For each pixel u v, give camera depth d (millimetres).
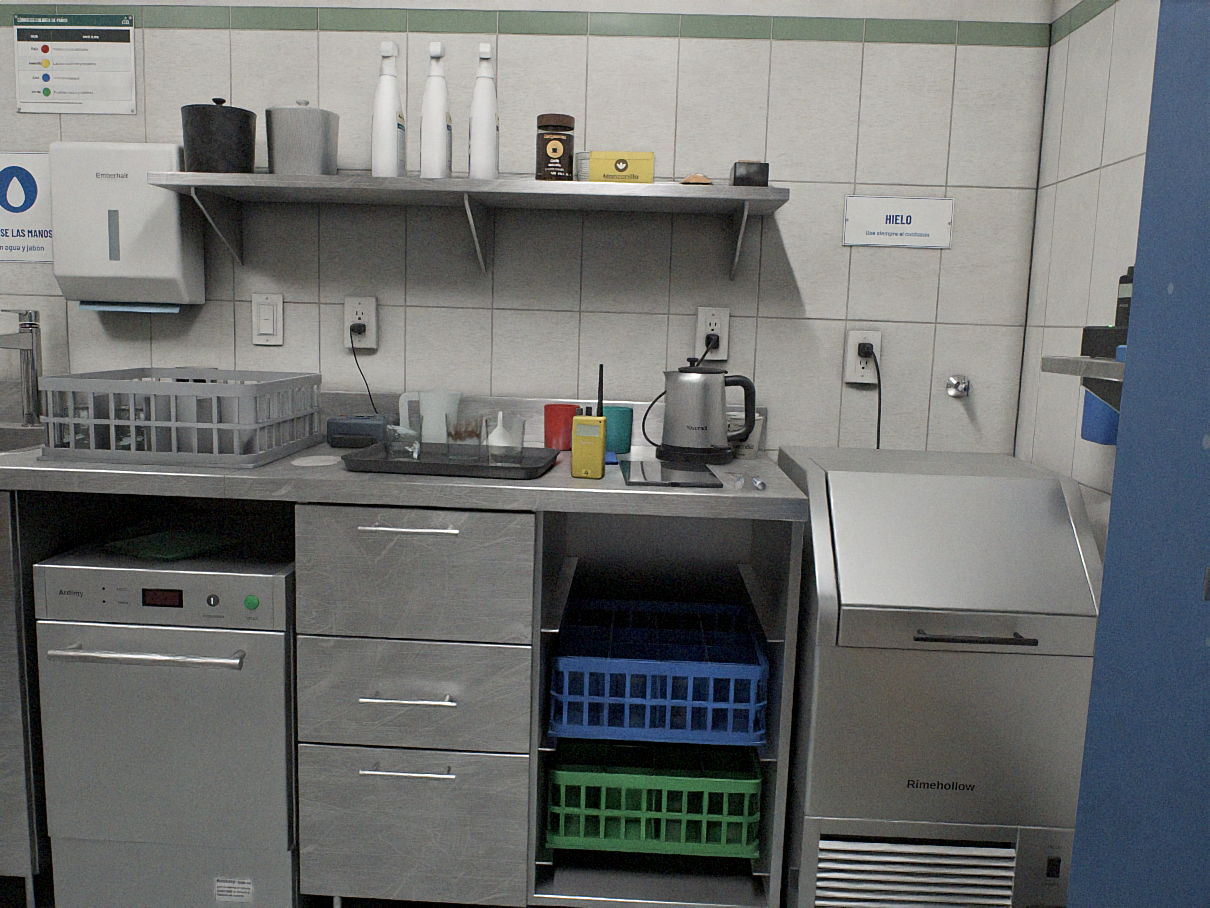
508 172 2178
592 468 1735
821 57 2117
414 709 1714
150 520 2117
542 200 2028
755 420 2038
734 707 1771
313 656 1709
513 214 2190
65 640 1739
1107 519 1763
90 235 2098
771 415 2228
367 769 1733
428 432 2245
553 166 1967
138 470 1680
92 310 2260
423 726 1718
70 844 1807
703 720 1870
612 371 2229
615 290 2205
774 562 1853
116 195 2084
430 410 2238
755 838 1832
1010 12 2088
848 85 2123
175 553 1805
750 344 2208
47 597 1734
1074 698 1640
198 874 1804
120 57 2175
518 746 1715
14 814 1775
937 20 2098
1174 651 759
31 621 1766
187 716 1749
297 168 2000
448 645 1695
